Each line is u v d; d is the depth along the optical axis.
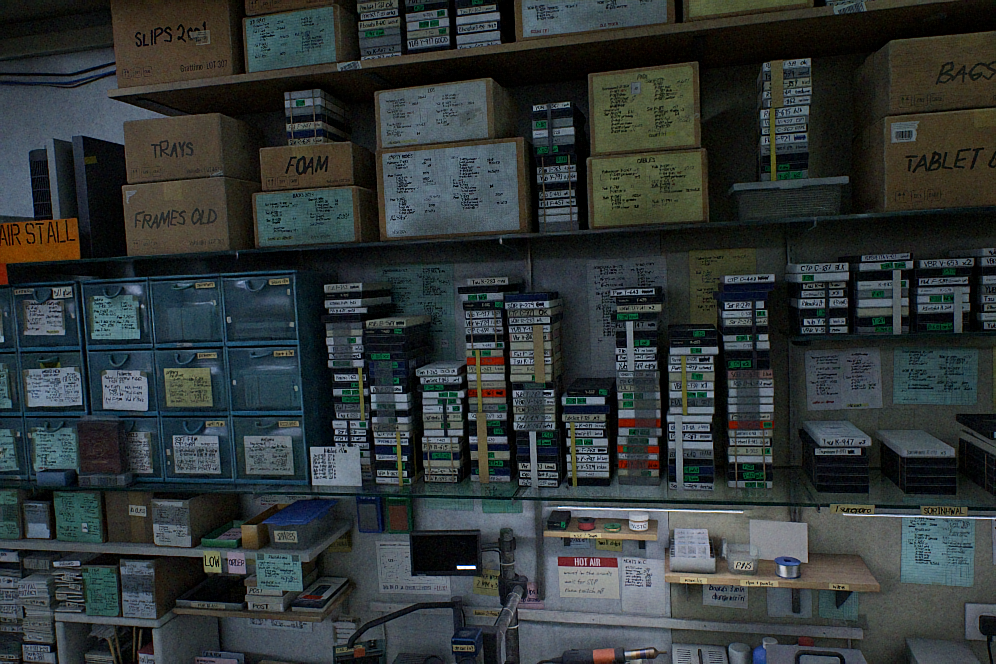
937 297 1.474
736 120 1.717
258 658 2.114
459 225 1.594
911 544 1.709
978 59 1.370
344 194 1.663
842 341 1.706
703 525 1.810
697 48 1.558
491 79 1.564
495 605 1.944
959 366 1.656
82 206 1.824
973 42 1.369
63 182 1.854
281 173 1.697
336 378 1.782
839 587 1.584
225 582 2.019
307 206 1.683
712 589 1.816
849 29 1.489
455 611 1.910
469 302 1.684
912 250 1.659
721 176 1.735
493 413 1.698
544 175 1.583
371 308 1.762
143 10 1.720
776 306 1.732
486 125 1.572
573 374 1.849
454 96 1.586
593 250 1.813
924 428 1.684
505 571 1.841
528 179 1.585
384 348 1.702
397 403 1.707
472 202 1.583
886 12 1.397
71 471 1.875
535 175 1.664
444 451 1.718
